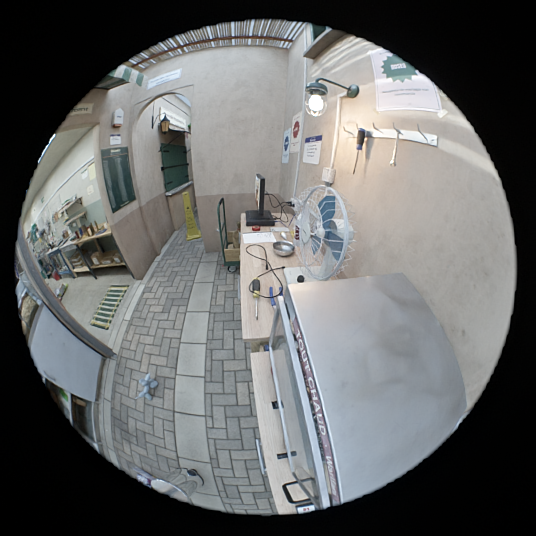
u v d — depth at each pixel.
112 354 0.831
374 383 0.112
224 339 1.295
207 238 2.204
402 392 0.090
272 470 0.139
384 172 0.344
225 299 1.670
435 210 0.200
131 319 1.269
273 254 0.846
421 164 0.192
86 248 1.687
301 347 0.173
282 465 0.155
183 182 3.082
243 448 0.534
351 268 0.618
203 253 2.344
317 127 0.664
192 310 1.510
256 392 0.363
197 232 2.678
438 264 0.214
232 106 1.038
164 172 2.102
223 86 0.805
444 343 0.119
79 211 1.179
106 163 0.733
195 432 0.581
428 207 0.220
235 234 1.879
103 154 0.623
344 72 0.202
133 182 1.357
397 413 0.070
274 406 0.294
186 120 2.345
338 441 0.066
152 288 1.678
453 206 0.138
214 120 1.132
